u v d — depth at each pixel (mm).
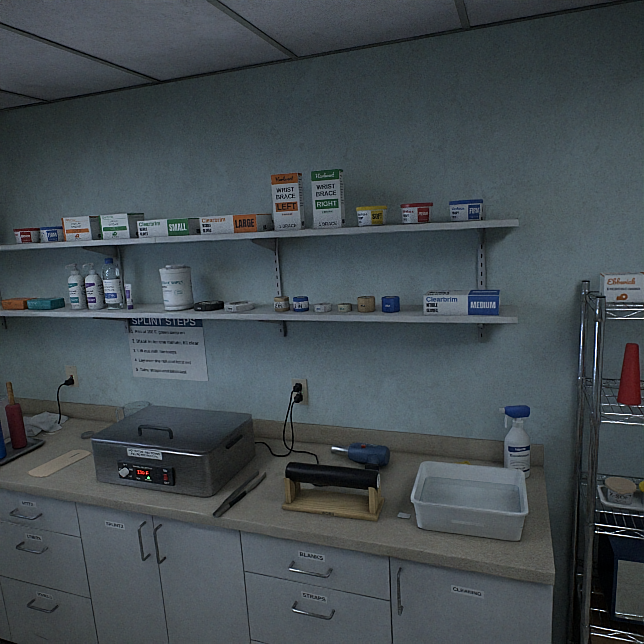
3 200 2541
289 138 1981
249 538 1676
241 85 2005
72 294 2257
